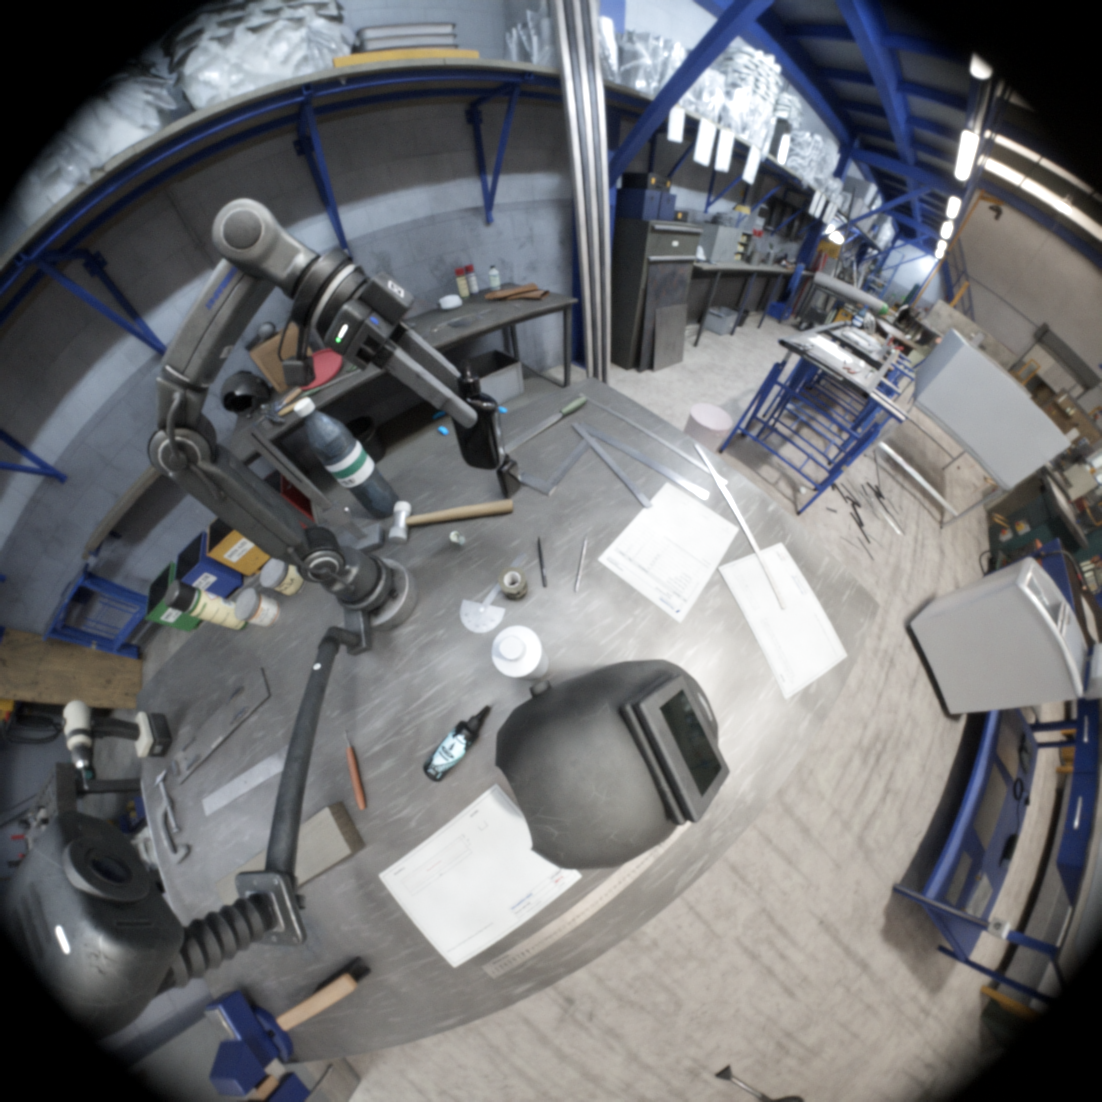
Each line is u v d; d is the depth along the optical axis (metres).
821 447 2.002
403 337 0.206
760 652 0.461
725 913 0.762
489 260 1.471
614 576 0.545
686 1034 0.455
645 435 0.727
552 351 2.420
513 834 0.357
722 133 0.784
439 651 0.494
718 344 2.893
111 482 0.748
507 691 0.459
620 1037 0.488
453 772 0.402
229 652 0.495
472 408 0.256
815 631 0.467
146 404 0.732
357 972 0.221
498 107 0.653
